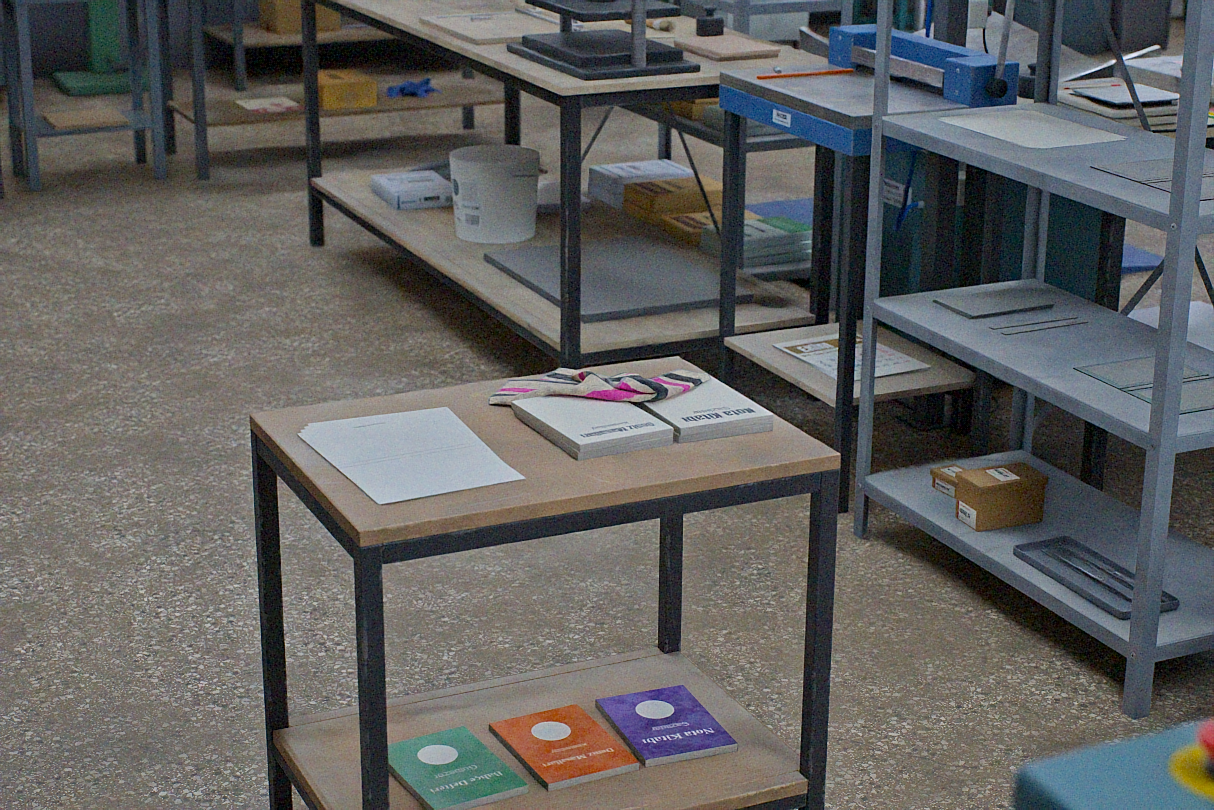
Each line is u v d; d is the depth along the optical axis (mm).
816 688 3042
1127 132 4333
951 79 4757
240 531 4776
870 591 4478
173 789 3655
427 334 6239
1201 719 3925
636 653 3487
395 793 3040
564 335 5302
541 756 3121
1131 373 4103
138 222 7525
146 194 7941
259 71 10498
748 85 4993
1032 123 4408
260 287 6717
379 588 2694
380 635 2714
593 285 5770
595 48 5302
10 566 4577
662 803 3017
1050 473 4758
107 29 10067
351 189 6965
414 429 3014
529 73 5243
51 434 5387
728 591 4474
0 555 4635
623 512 2816
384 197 6796
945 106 4698
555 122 9298
